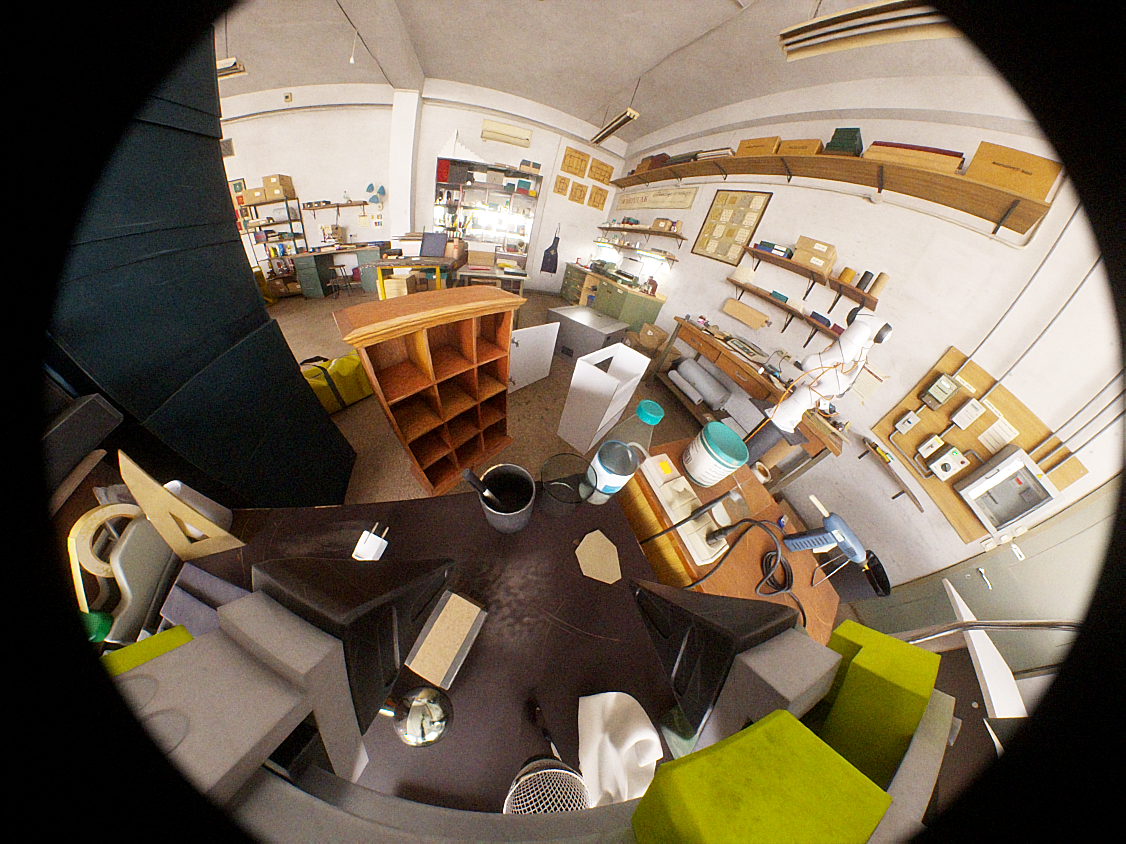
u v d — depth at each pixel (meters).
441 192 2.142
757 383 1.222
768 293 1.337
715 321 2.032
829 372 0.623
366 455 0.893
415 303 0.487
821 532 0.267
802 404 0.753
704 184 1.617
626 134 2.028
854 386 0.940
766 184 1.068
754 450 0.983
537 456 1.271
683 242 2.154
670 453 0.467
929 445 0.454
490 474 0.253
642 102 1.219
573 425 1.300
